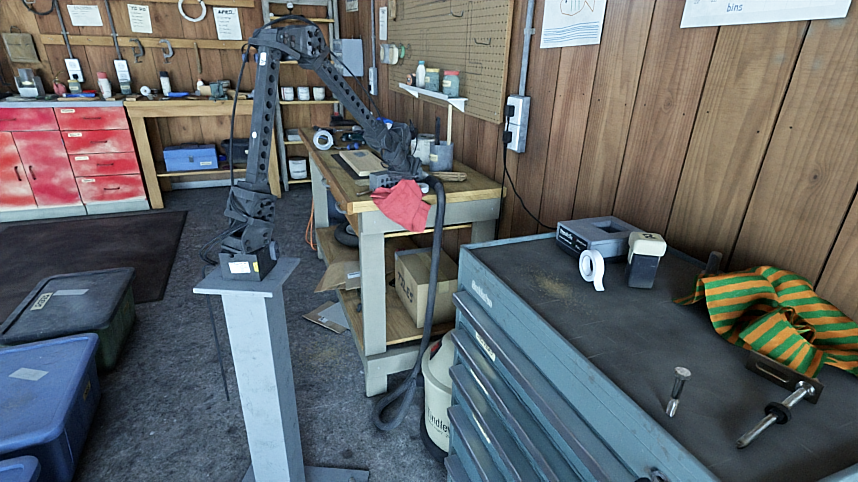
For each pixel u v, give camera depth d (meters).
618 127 1.161
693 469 0.492
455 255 2.285
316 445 1.688
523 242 1.059
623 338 0.714
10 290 2.666
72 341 1.801
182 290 2.713
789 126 0.796
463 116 2.000
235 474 1.570
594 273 0.857
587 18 1.215
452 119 2.114
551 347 0.719
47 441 1.389
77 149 3.607
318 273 2.950
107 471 1.575
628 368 0.647
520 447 0.864
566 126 1.352
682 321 0.763
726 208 0.919
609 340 0.708
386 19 2.863
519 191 1.641
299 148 4.819
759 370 0.638
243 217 0.964
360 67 3.569
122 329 2.188
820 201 0.766
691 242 1.004
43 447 1.412
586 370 0.643
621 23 1.112
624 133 1.145
